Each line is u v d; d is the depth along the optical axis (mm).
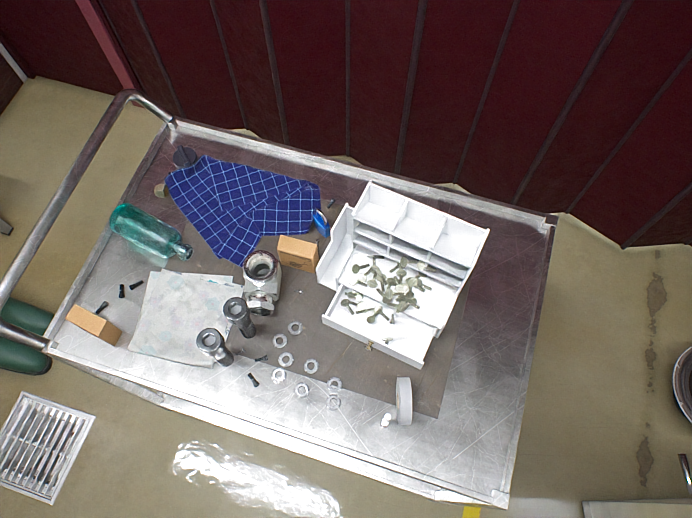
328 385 931
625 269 1950
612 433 1718
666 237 1911
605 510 1466
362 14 1480
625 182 1734
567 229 2020
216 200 1093
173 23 1702
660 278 1935
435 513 1628
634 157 1638
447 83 1572
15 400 1779
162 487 1665
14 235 2031
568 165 1728
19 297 1928
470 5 1322
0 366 1760
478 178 1965
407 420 860
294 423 914
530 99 1523
